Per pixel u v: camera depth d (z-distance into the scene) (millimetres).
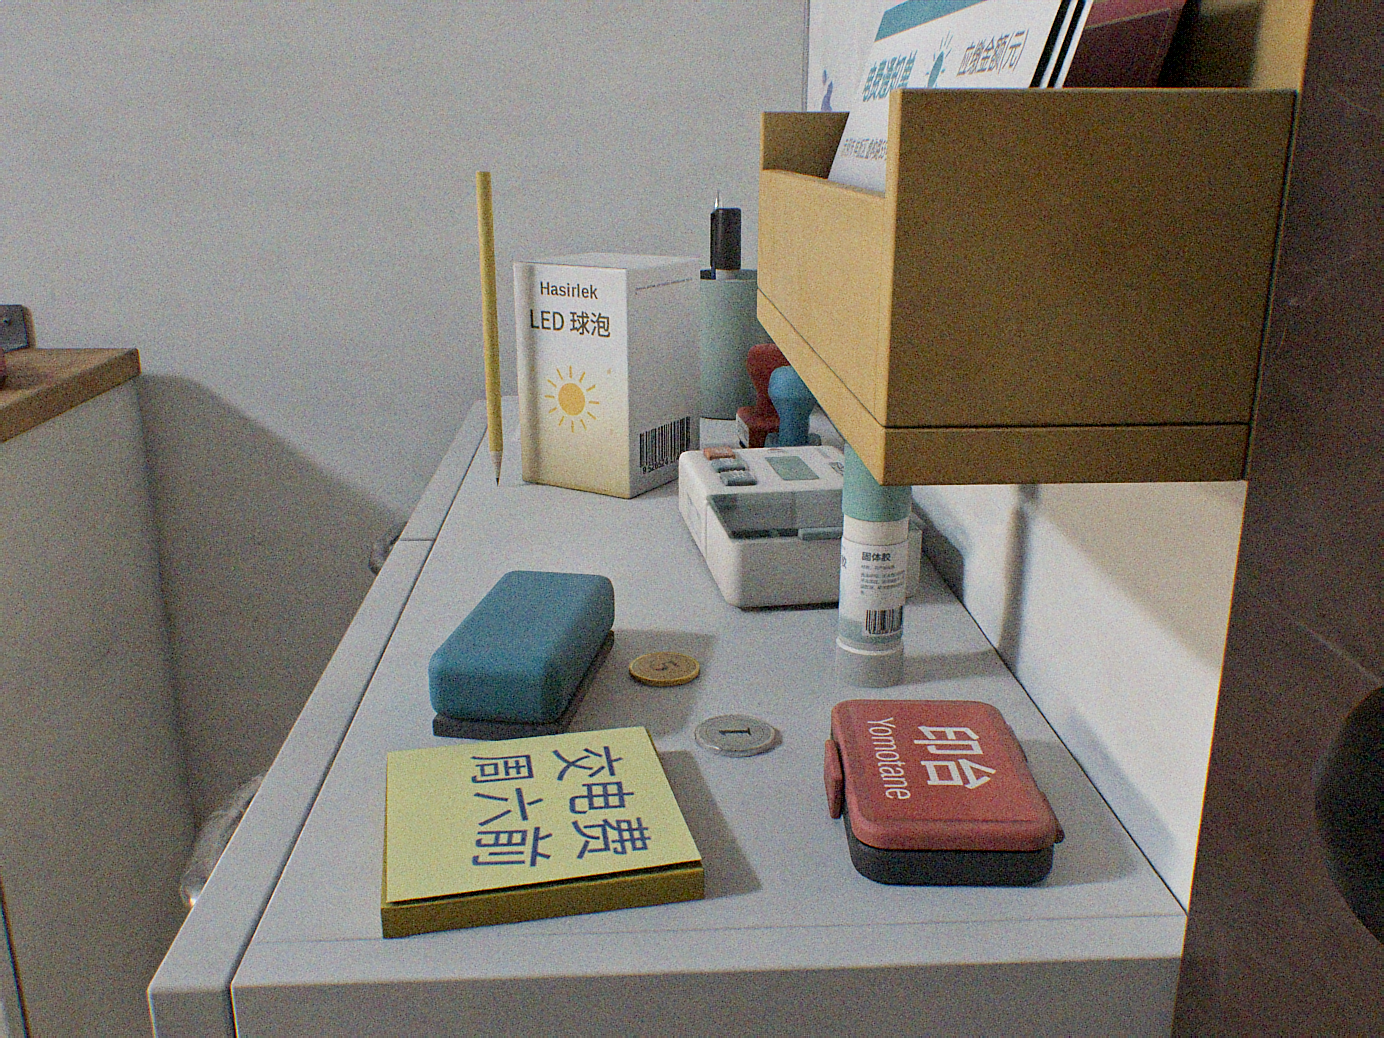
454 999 274
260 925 290
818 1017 280
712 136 886
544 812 321
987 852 302
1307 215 219
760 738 376
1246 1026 245
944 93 224
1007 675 425
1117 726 339
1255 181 232
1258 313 239
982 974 279
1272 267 237
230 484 944
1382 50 197
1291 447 226
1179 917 293
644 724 389
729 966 276
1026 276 235
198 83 859
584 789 332
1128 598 330
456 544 561
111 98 859
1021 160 229
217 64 856
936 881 304
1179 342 240
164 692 952
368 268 901
